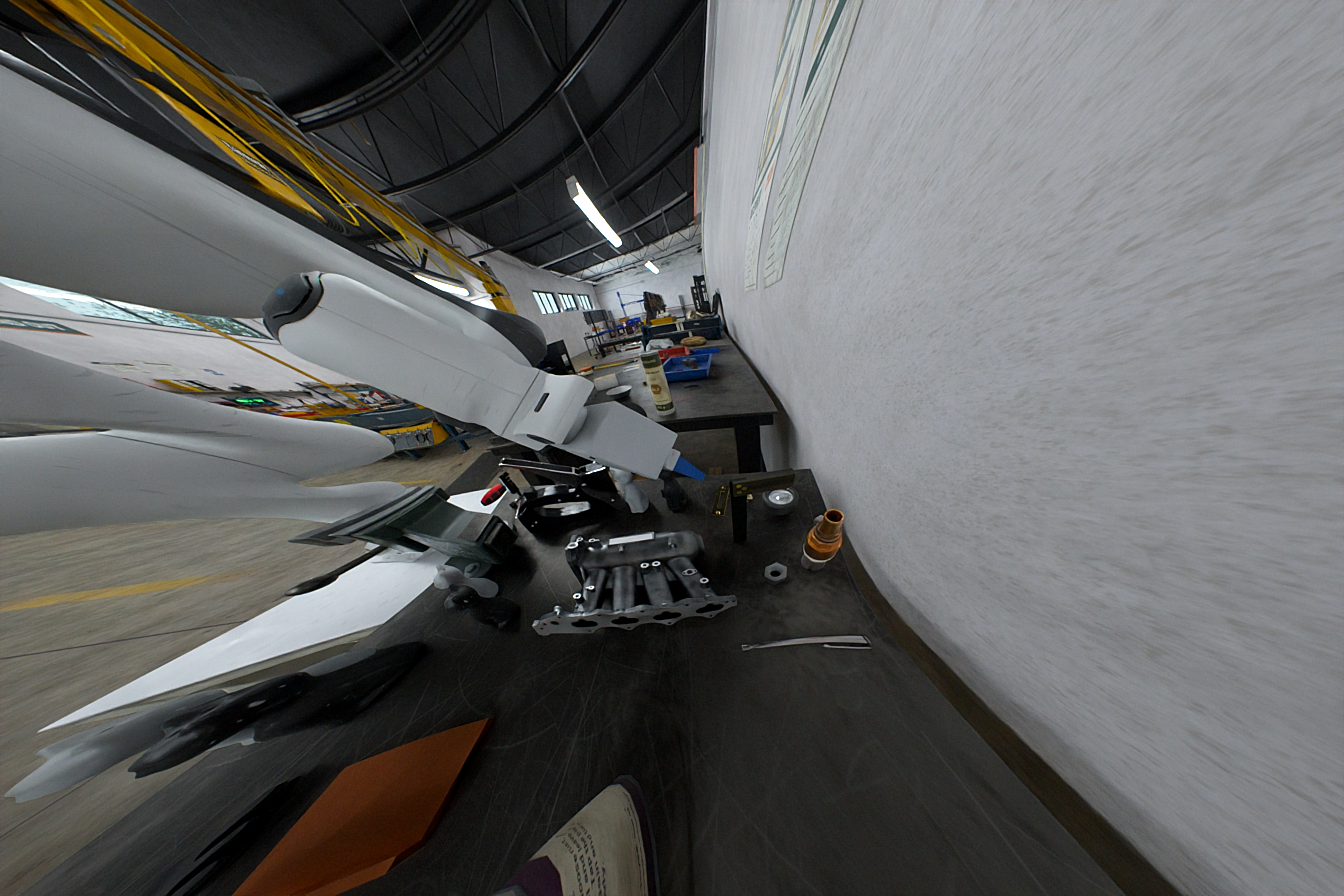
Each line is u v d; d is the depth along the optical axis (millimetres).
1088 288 171
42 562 2928
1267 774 173
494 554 412
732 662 246
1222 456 147
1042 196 196
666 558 345
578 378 196
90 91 4918
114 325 7858
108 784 1214
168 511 422
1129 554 165
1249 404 144
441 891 220
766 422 773
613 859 160
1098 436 163
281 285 152
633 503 493
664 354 1638
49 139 211
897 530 271
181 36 4185
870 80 381
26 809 1246
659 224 7919
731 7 1996
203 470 422
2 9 4361
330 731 310
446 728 271
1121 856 236
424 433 3502
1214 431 147
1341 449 137
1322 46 156
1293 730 162
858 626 250
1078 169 189
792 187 540
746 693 226
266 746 323
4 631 2150
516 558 455
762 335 931
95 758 280
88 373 381
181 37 4192
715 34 3276
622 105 4781
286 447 444
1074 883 188
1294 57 158
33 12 2234
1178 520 155
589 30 4132
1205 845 201
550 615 275
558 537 488
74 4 2251
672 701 232
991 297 198
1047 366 174
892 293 262
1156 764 196
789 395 763
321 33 4022
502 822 224
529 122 4000
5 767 1395
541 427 193
